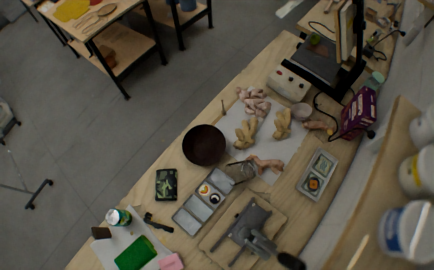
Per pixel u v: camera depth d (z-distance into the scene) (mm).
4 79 2375
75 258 695
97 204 1615
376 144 591
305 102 914
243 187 785
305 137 849
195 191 782
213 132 846
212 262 688
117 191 1653
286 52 1037
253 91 907
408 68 666
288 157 819
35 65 2388
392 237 208
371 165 601
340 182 768
